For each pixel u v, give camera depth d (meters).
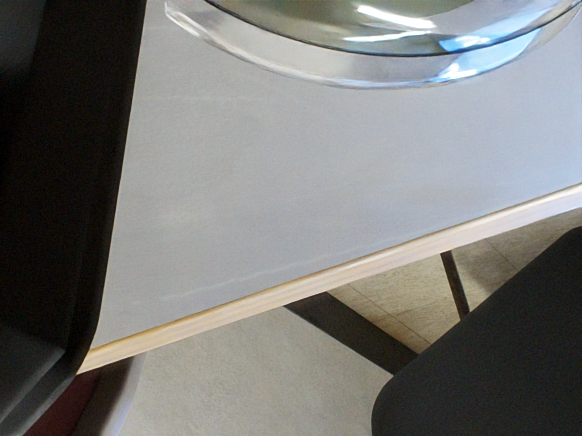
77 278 0.067
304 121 0.311
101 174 0.075
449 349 0.118
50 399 0.068
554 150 0.341
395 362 2.991
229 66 0.286
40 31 0.077
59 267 0.066
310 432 2.452
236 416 2.201
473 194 0.357
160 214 0.343
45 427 0.780
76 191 0.071
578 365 0.102
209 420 2.111
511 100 0.315
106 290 0.380
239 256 0.372
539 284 0.111
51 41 0.077
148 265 0.369
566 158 0.346
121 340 0.416
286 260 0.379
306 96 0.301
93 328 0.067
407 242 0.380
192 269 0.376
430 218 0.367
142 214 0.342
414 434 0.117
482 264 2.729
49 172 0.070
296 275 0.389
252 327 2.368
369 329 2.905
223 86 0.293
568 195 0.365
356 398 2.716
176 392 2.043
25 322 0.063
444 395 0.116
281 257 0.377
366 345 2.856
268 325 2.434
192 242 0.360
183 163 0.321
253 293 0.399
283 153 0.323
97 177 0.074
